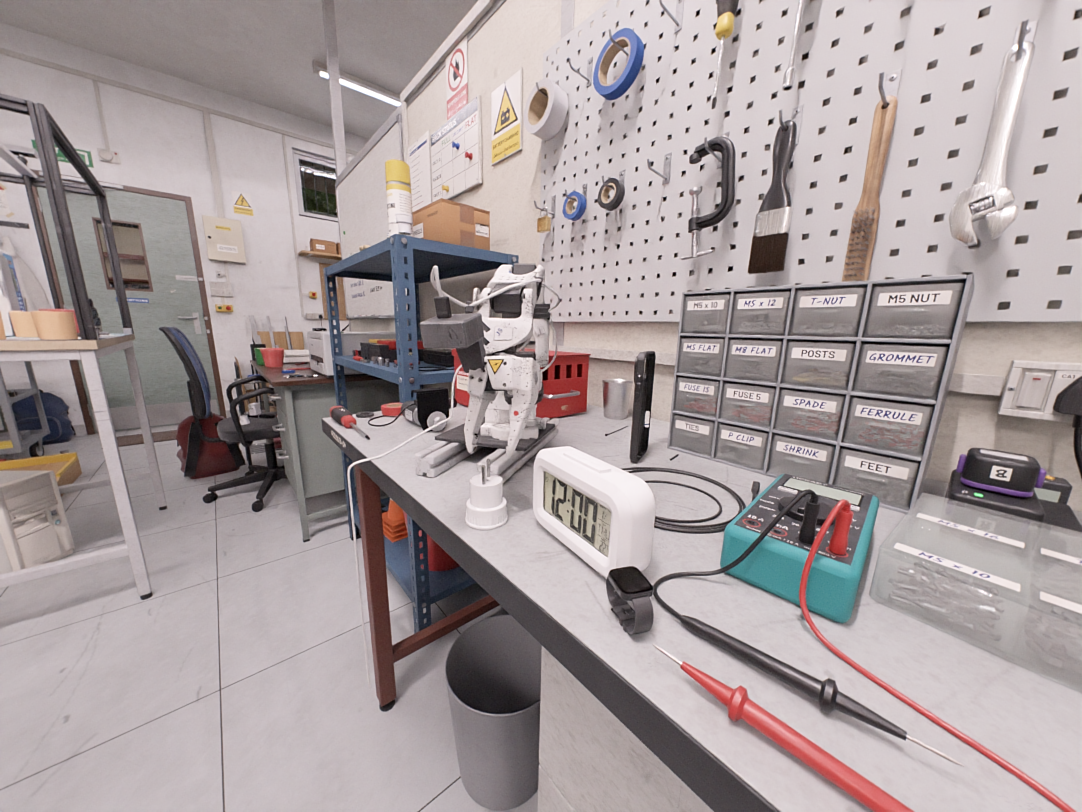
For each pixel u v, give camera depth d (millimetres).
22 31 2676
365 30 2660
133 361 1809
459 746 767
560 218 1000
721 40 616
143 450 2877
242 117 3516
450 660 821
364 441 651
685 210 744
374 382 1788
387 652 934
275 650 1139
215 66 3057
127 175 3122
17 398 2359
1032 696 209
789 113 597
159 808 759
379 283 2109
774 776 170
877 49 513
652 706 202
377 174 1934
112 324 3217
